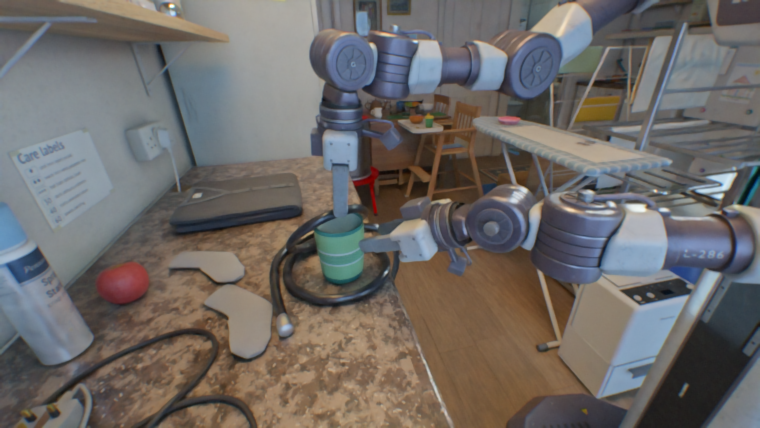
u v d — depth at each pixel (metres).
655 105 1.257
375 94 0.447
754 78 2.484
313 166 1.195
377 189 3.168
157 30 0.622
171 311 0.518
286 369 0.415
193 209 0.769
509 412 1.240
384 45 0.415
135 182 0.849
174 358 0.436
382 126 2.863
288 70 1.185
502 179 2.718
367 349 0.440
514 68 0.470
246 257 0.654
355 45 0.384
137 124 0.896
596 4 0.480
